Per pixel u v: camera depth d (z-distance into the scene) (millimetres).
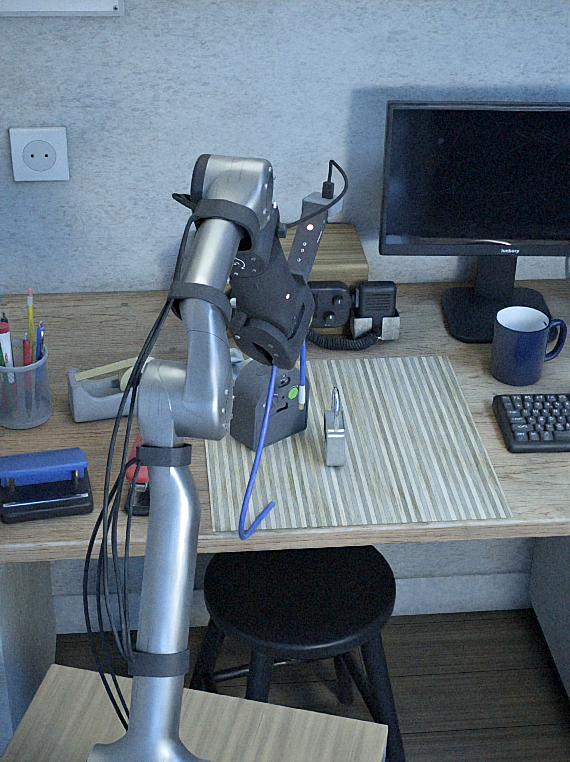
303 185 2029
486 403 1823
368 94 1961
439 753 2231
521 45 1945
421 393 1839
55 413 1776
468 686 2369
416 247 1938
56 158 1950
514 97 1988
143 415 1091
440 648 2453
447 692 2355
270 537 1564
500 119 1849
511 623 2517
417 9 1899
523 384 1861
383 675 1934
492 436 1752
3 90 1899
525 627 2508
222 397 1087
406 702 2332
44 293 2077
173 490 1099
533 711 2320
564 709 2326
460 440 1739
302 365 1579
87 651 2425
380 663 1924
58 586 2408
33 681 2016
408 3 1893
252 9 1874
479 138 1861
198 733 1331
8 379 1714
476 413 1800
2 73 1886
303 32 1900
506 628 2505
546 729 2284
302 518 1585
